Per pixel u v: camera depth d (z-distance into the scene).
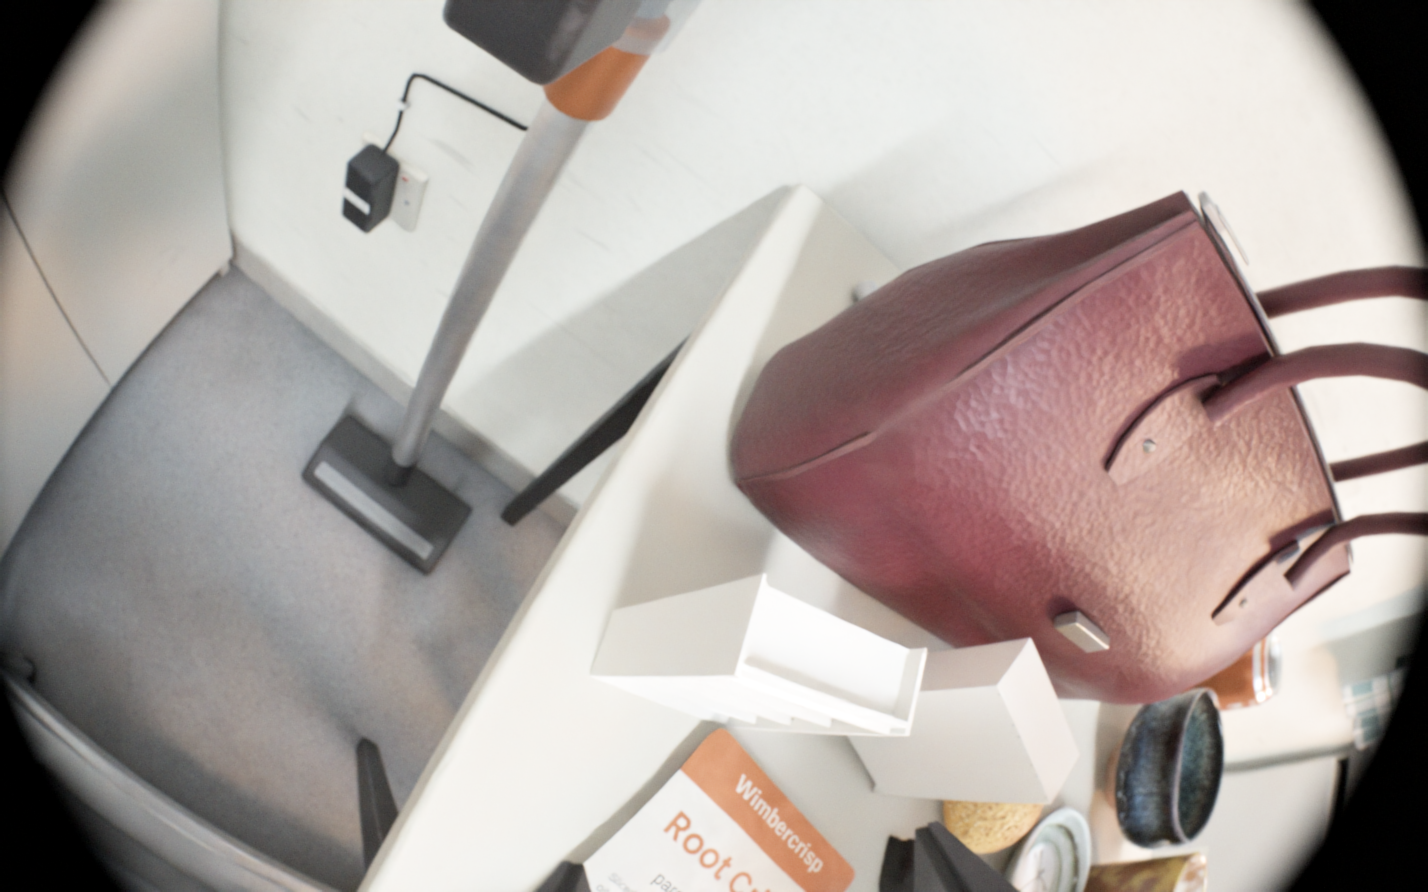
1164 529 0.211
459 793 0.195
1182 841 0.286
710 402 0.301
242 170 0.659
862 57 0.321
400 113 0.481
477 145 0.491
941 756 0.229
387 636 0.830
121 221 0.493
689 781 0.227
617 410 0.598
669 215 0.475
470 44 0.410
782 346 0.334
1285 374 0.147
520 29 0.184
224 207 0.699
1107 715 0.388
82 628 0.577
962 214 0.372
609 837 0.214
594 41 0.203
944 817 0.282
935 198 0.372
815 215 0.385
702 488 0.284
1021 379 0.193
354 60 0.457
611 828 0.216
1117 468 0.199
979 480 0.210
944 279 0.228
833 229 0.389
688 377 0.300
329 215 0.656
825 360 0.261
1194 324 0.164
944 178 0.359
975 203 0.362
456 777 0.197
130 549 0.659
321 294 0.813
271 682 0.720
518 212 0.416
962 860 0.067
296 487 0.828
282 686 0.727
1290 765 0.644
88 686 0.554
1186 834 0.312
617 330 0.606
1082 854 0.308
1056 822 0.311
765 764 0.255
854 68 0.329
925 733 0.231
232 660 0.700
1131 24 0.231
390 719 0.790
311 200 0.648
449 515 0.894
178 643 0.662
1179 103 0.247
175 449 0.739
